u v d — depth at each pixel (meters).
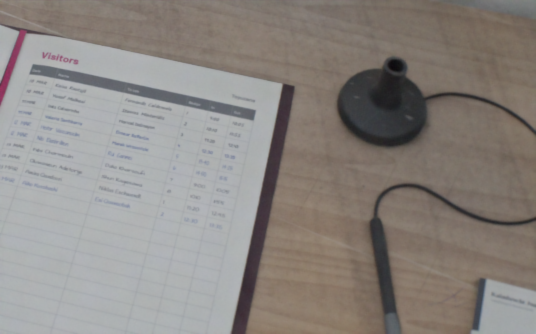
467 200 0.920
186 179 0.917
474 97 0.978
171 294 0.858
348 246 0.894
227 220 0.895
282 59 1.000
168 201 0.905
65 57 0.985
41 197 0.905
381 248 0.884
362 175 0.933
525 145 0.952
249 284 0.871
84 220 0.893
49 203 0.902
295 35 1.016
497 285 0.870
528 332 0.847
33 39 1.000
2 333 0.837
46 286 0.860
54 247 0.879
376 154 0.945
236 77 0.976
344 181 0.929
